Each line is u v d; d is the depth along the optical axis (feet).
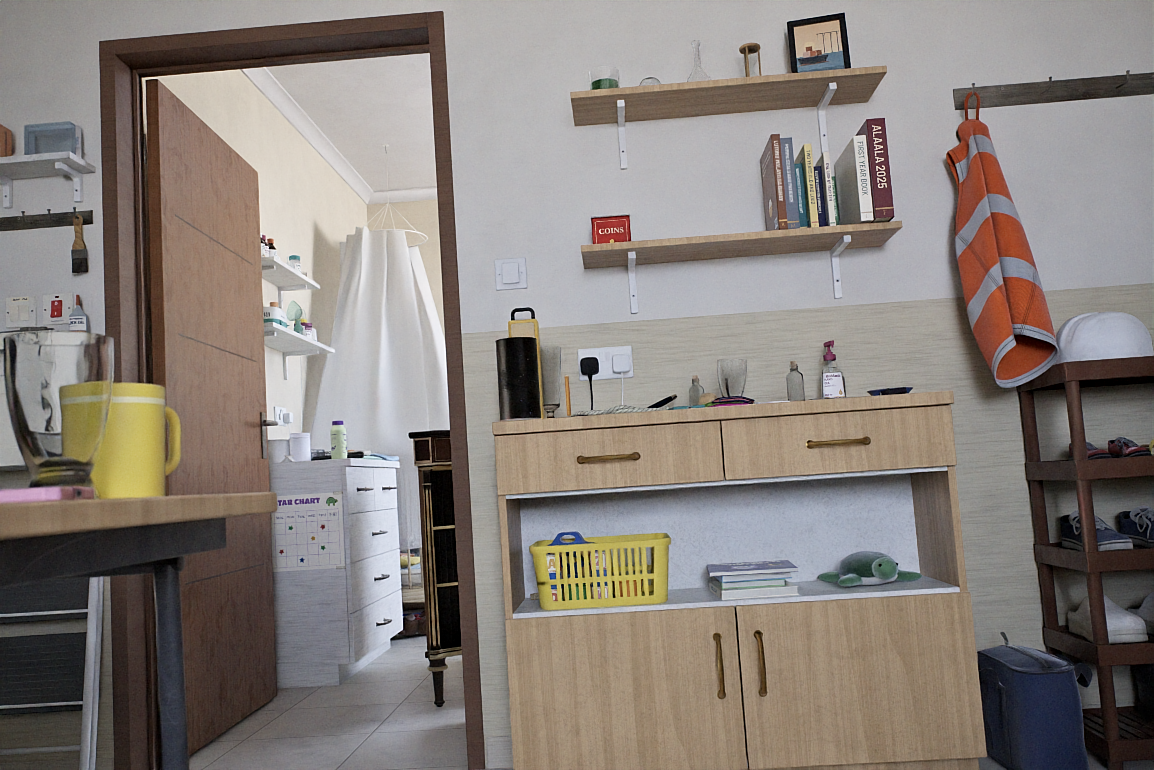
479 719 8.286
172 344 9.457
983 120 8.554
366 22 8.899
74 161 8.601
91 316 8.808
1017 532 8.224
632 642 7.235
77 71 9.027
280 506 12.585
